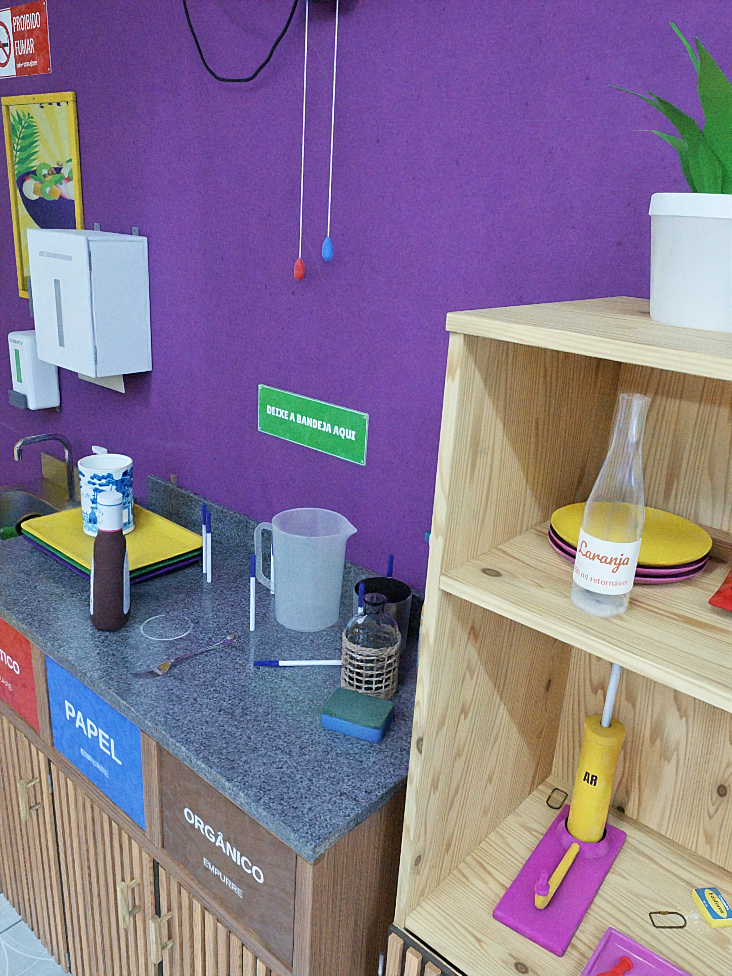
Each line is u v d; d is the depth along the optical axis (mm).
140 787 1241
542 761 1254
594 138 1031
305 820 967
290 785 1023
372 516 1457
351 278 1363
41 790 1534
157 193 1669
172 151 1606
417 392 1322
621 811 1225
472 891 1064
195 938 1221
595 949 966
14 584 1491
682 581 868
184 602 1466
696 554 873
